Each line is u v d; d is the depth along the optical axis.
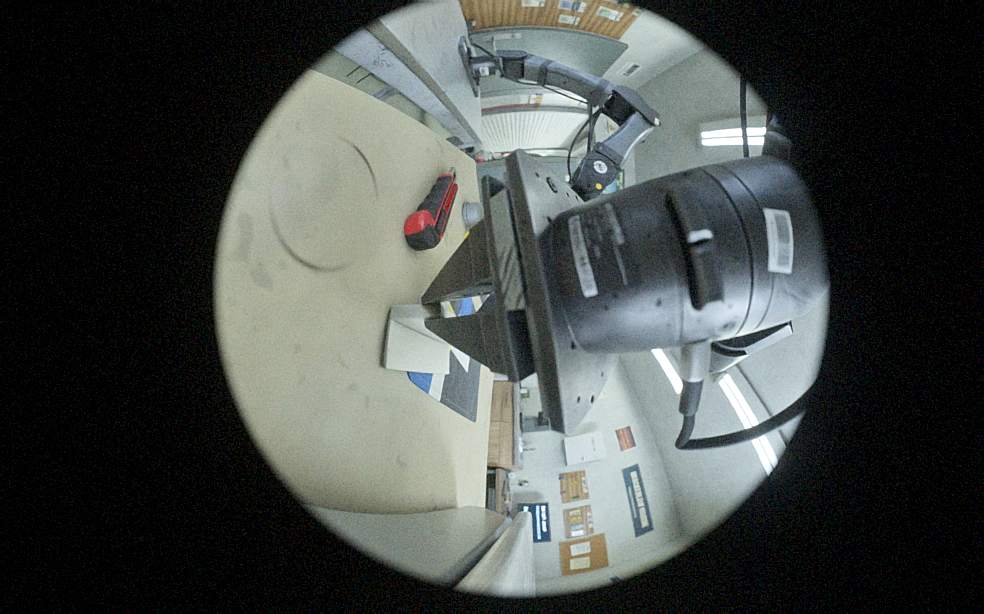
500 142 3.323
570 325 0.051
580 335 0.051
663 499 0.572
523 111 1.777
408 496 0.061
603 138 1.471
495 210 0.057
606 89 0.171
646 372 1.847
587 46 0.393
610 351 0.053
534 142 3.550
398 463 0.076
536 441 1.691
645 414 1.679
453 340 0.091
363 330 0.091
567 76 0.177
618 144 0.196
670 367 1.319
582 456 1.339
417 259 0.175
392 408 0.099
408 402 0.122
